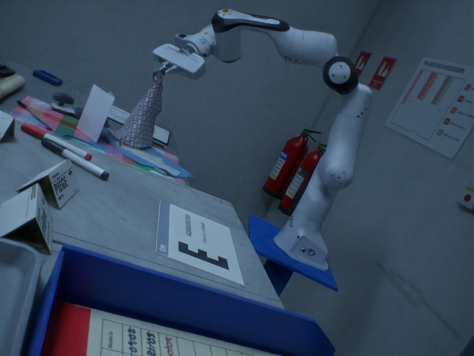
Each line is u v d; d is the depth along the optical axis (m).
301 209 1.601
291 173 3.129
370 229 2.346
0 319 0.405
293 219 1.619
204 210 0.919
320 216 1.589
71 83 2.833
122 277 0.468
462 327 1.687
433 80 2.315
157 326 0.489
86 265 0.454
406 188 2.216
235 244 0.834
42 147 0.816
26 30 2.668
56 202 0.653
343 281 2.391
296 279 2.797
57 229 0.591
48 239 0.541
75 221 0.632
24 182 0.665
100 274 0.461
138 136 1.492
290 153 3.088
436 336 1.773
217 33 1.508
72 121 1.445
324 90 3.231
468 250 1.782
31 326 0.419
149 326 0.483
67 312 0.442
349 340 2.194
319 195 1.583
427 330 1.819
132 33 2.805
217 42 1.538
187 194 0.958
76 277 0.456
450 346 1.704
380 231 2.273
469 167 1.921
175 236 0.739
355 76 1.443
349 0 3.033
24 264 0.470
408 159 2.277
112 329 0.451
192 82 3.000
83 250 0.452
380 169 2.447
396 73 2.629
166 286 0.484
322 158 1.616
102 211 0.699
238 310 0.518
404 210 2.175
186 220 0.823
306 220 1.590
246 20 1.474
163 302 0.491
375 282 2.177
